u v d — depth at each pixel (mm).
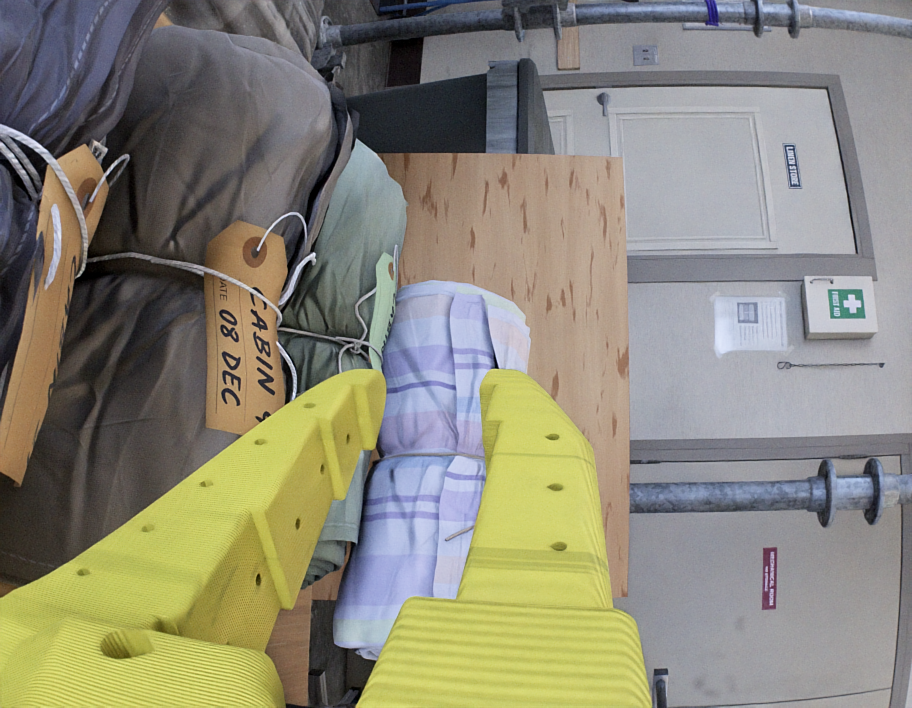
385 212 594
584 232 1305
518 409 104
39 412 203
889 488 1207
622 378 1291
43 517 286
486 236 1301
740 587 2761
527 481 90
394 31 1789
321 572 507
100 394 310
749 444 2889
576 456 94
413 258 1295
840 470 2794
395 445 572
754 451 2879
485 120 1835
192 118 359
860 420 2833
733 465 2885
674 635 2764
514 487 89
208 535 84
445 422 557
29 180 201
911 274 2930
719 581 2783
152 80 366
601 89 3421
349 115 443
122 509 299
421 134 1868
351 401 114
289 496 96
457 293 586
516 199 1306
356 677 2942
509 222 1303
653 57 3404
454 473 540
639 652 53
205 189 354
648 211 3228
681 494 1283
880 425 2811
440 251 1297
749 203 3153
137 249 337
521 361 613
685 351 3043
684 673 2717
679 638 2757
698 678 2702
